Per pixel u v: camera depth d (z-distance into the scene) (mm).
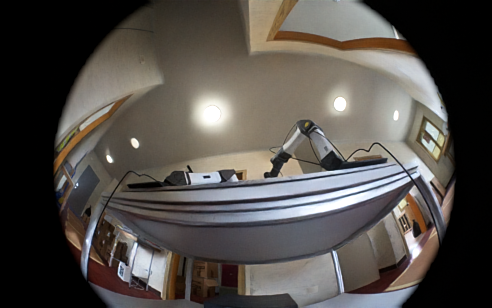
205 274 1506
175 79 1446
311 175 225
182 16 526
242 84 1665
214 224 178
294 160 2126
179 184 393
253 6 205
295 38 720
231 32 1000
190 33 879
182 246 553
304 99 1819
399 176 163
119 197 219
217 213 194
